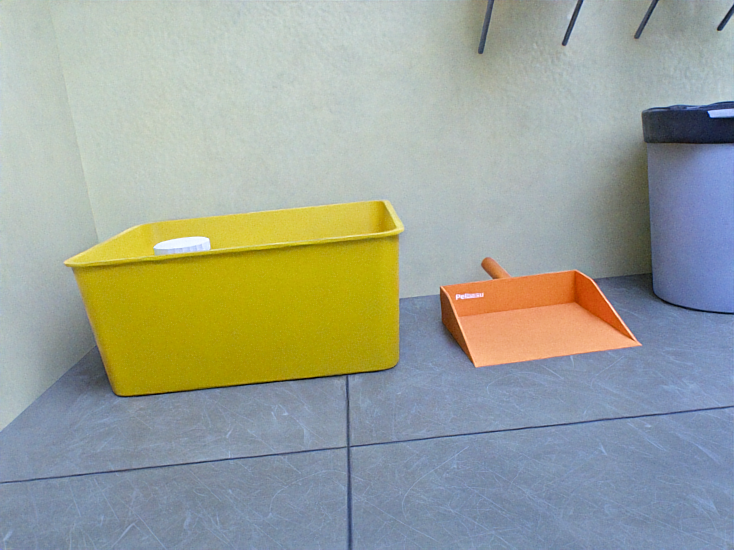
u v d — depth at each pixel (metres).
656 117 0.954
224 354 0.841
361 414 0.743
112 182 1.125
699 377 0.753
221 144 1.115
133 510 0.594
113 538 0.555
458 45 1.089
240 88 1.093
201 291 0.811
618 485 0.560
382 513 0.553
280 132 1.114
